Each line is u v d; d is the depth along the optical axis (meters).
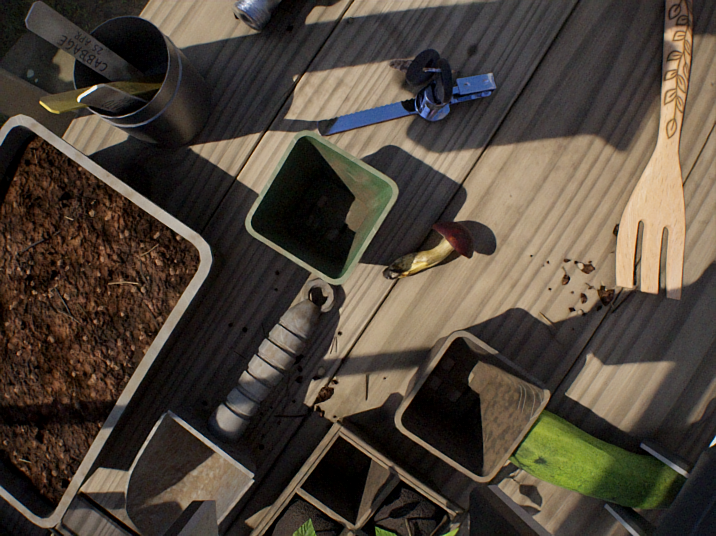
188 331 0.333
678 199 0.298
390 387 0.323
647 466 0.281
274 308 0.328
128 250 0.280
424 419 0.289
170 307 0.276
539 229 0.314
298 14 0.322
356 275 0.323
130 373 0.280
